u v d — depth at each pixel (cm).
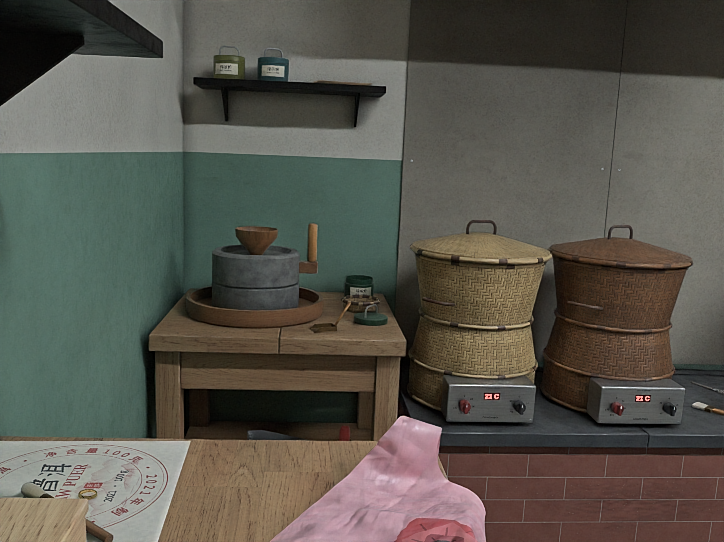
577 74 235.6
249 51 227.6
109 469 87.2
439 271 198.0
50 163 113.2
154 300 194.2
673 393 196.0
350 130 234.2
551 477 195.9
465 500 81.6
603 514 199.1
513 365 199.7
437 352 202.4
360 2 227.3
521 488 195.9
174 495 81.5
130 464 88.8
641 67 236.6
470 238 203.7
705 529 202.3
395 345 183.9
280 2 225.6
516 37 232.0
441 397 202.0
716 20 235.6
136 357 175.2
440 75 232.5
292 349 182.2
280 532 72.2
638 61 236.2
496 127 236.8
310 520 74.3
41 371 112.0
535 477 195.6
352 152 235.6
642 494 198.8
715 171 244.8
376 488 83.9
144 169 177.9
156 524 75.0
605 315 201.4
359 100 232.7
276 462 91.3
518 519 197.5
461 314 198.0
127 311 165.1
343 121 233.6
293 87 214.1
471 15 229.8
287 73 219.5
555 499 197.2
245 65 228.3
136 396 176.4
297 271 204.4
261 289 195.6
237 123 231.3
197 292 212.9
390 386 188.9
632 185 243.6
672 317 253.2
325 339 182.4
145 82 175.9
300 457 93.1
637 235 246.9
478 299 195.1
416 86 232.6
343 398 250.6
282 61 216.6
